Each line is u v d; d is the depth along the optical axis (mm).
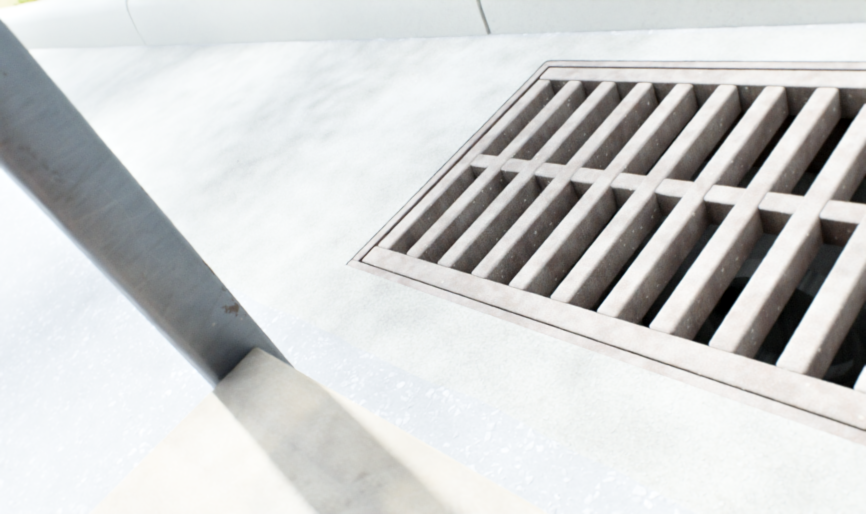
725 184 750
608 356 626
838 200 670
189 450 375
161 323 382
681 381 577
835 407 510
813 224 642
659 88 919
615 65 983
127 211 356
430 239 869
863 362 1037
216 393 401
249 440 361
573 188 850
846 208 640
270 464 342
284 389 379
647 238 1225
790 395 530
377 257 887
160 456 381
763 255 1074
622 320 667
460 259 825
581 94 1002
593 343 643
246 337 415
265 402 377
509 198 864
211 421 384
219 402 394
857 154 681
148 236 365
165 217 371
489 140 982
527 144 947
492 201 924
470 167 963
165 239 371
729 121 844
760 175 713
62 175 332
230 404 388
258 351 413
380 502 299
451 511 282
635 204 759
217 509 335
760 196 692
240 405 384
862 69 765
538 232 823
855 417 498
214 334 401
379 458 317
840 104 774
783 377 543
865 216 623
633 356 614
